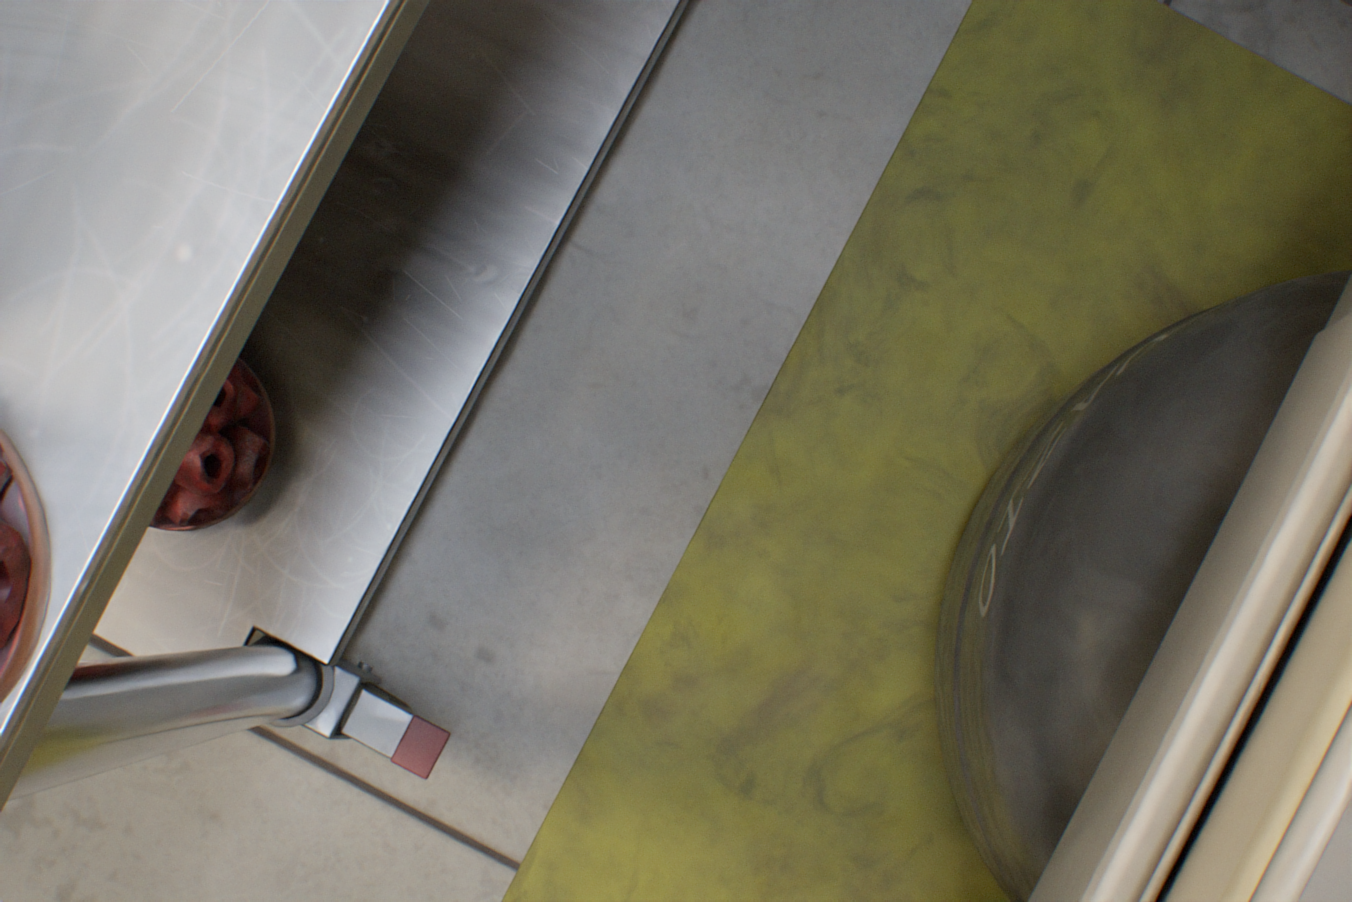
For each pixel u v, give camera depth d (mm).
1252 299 1248
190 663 1076
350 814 1563
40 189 637
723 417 1579
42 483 633
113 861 1559
